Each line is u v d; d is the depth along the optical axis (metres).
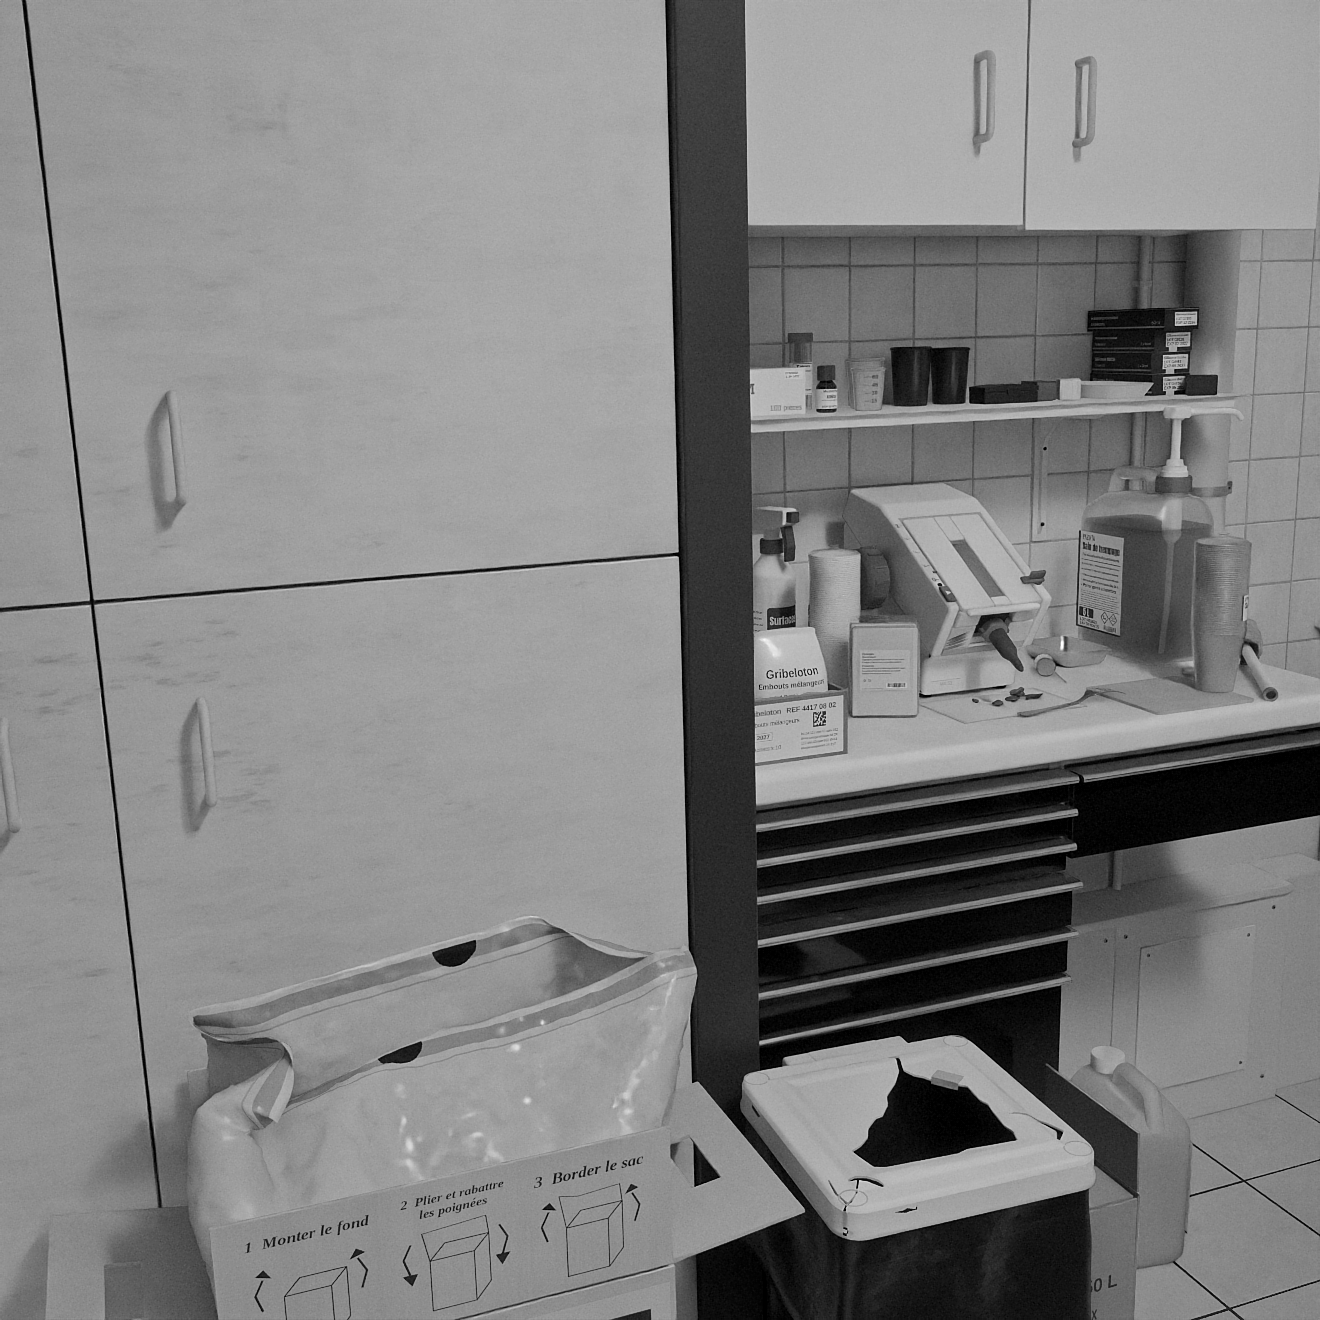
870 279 2.181
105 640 1.404
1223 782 1.985
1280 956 2.588
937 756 1.791
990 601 1.950
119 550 1.393
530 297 1.484
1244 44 1.945
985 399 2.120
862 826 1.795
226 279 1.379
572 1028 1.507
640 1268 1.388
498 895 1.599
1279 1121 2.573
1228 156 1.971
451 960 1.485
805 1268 1.584
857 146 1.780
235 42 1.343
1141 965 2.472
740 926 1.697
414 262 1.437
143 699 1.427
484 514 1.511
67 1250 1.415
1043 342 2.307
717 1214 1.465
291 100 1.369
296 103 1.371
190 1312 1.347
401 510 1.480
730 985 1.708
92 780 1.425
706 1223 1.454
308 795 1.503
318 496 1.448
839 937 1.795
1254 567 2.544
